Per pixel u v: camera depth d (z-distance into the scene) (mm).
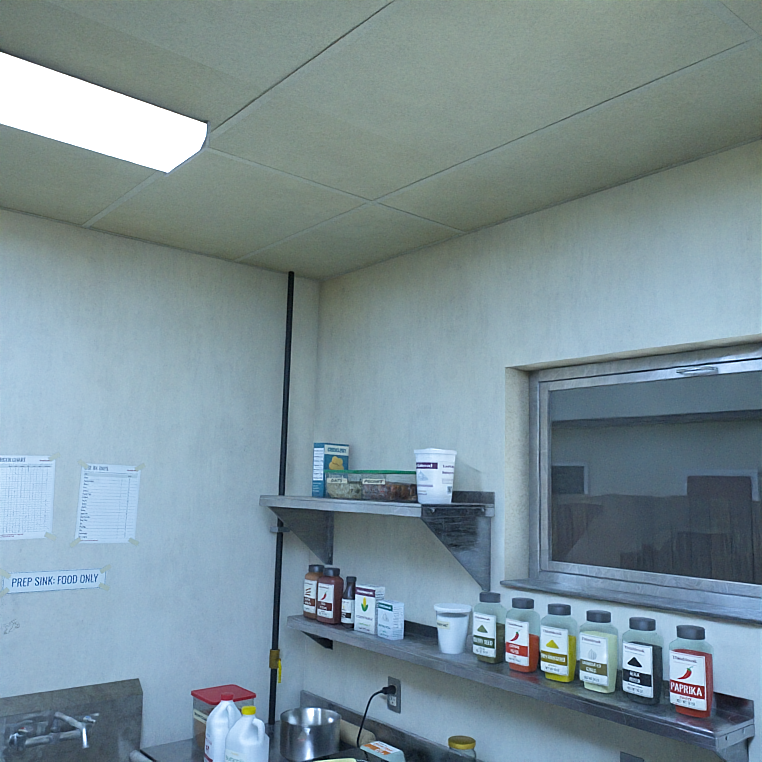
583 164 2121
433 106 1820
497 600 2309
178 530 2898
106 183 2351
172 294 2969
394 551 2845
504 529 2449
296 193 2391
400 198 2409
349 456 3121
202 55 1629
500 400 2522
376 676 2846
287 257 3073
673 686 1821
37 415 2610
